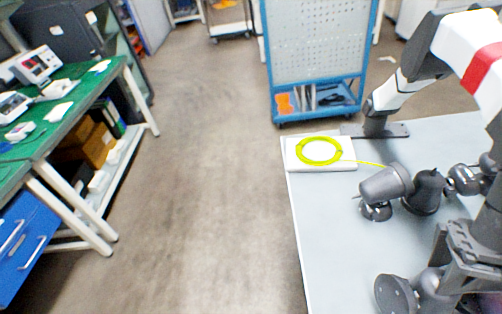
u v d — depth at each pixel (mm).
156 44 4446
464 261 322
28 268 1034
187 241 1531
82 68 1840
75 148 1757
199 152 2142
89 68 1810
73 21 1838
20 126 1205
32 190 1092
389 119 2069
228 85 2978
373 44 3182
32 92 1632
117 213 1784
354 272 506
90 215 1395
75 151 1769
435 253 403
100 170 1894
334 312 461
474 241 332
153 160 2162
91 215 1402
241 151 2065
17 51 1844
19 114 1370
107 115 2032
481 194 586
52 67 1810
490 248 319
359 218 592
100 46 1990
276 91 2402
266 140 2118
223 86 2979
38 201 1112
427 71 443
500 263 310
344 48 1698
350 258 528
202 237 1536
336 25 1598
